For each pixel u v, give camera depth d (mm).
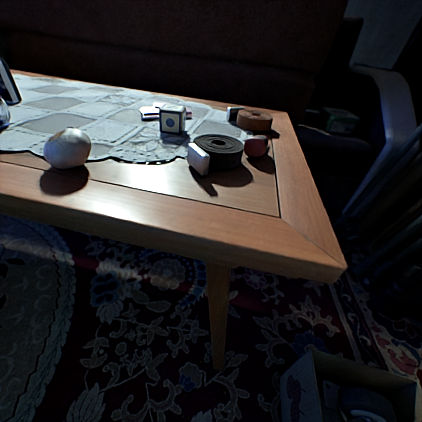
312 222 238
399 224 675
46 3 857
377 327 675
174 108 383
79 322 605
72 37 901
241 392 517
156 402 490
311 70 830
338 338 637
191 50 838
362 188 966
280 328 643
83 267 743
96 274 727
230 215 234
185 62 869
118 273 738
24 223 877
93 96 557
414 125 866
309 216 246
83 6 836
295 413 430
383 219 768
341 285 784
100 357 546
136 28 833
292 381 469
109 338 580
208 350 580
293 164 354
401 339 655
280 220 236
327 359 431
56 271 722
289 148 410
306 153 916
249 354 582
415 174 637
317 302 722
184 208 236
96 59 922
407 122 869
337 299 738
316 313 691
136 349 566
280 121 556
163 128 393
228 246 204
